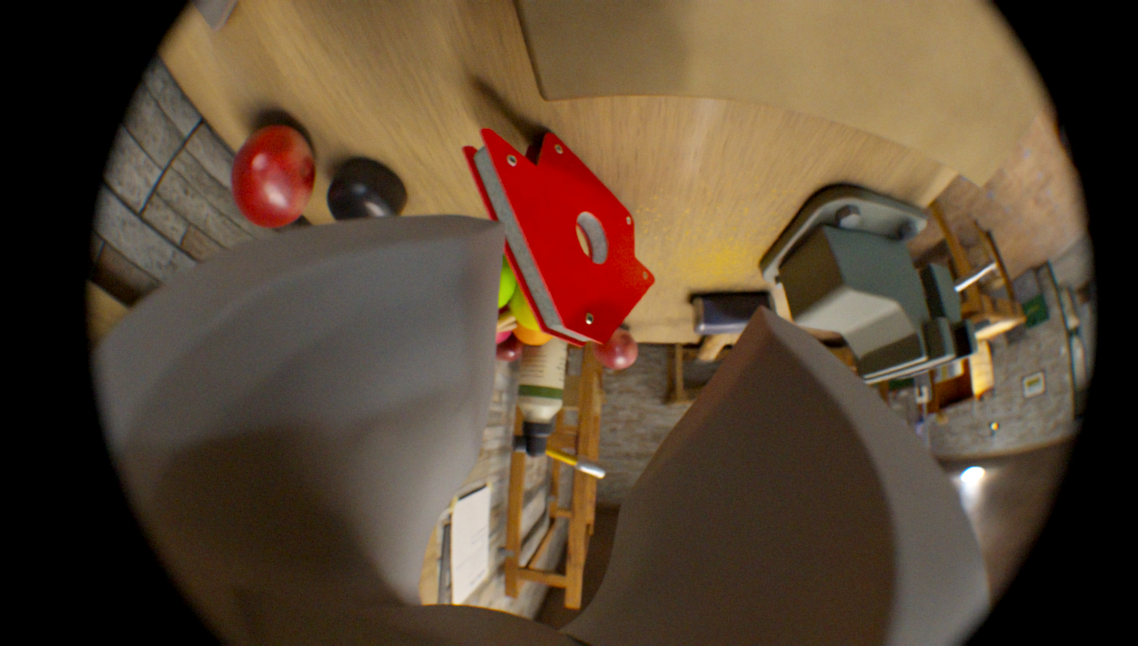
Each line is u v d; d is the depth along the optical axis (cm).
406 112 11.5
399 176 16.1
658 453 7.9
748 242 21.2
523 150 14.8
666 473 5.5
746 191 16.1
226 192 10.4
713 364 382.8
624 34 5.3
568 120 12.8
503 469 79.7
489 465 69.2
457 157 15.1
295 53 5.8
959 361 84.5
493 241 5.4
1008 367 103.0
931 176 9.6
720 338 37.5
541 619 97.3
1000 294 119.1
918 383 92.0
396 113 11.5
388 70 8.9
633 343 41.7
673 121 12.4
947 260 121.8
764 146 12.7
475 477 60.5
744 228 19.6
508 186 10.4
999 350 124.6
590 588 135.5
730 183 15.8
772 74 5.5
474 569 50.8
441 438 5.1
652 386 378.3
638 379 383.9
